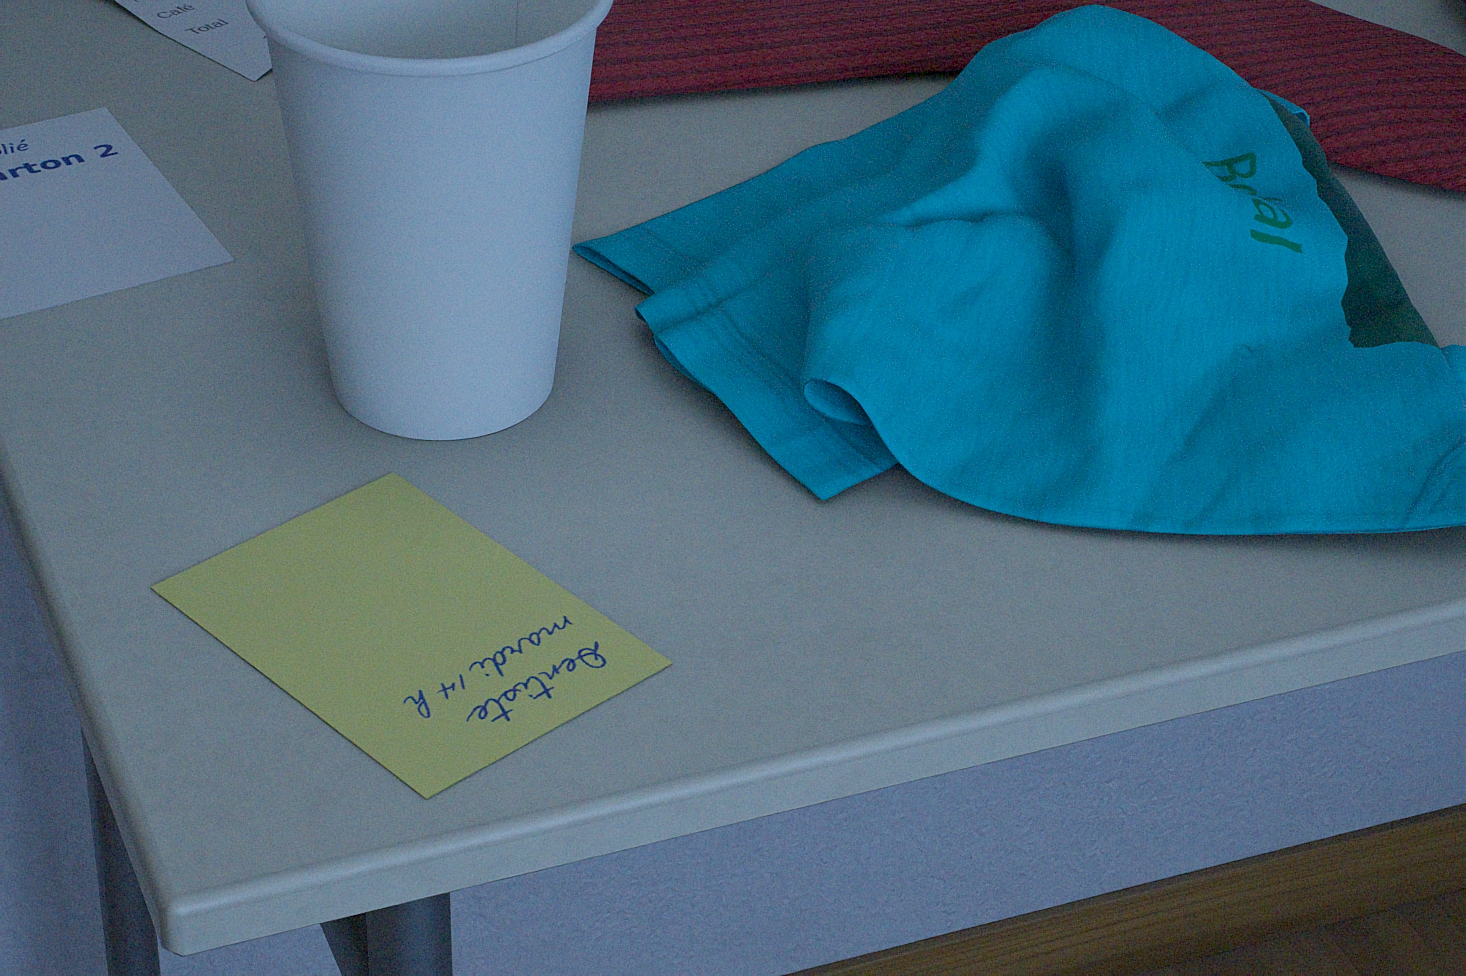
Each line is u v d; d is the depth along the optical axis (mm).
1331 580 809
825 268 866
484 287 822
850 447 847
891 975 1708
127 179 958
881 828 1658
